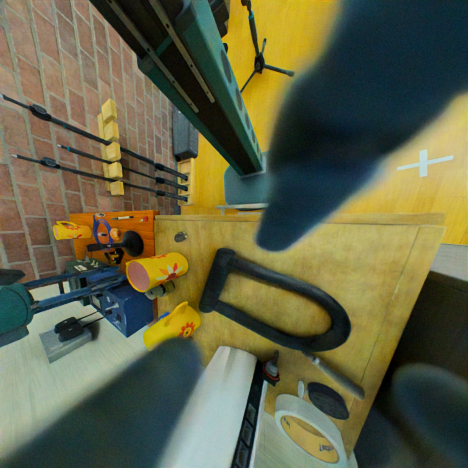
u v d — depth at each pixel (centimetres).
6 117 56.7
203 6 22.3
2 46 53.8
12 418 24.6
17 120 58.9
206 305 24.7
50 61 64.1
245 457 14.5
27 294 19.2
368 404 17.3
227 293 26.3
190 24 21.4
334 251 16.7
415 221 13.3
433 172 62.9
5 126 56.8
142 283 26.3
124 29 22.1
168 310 37.8
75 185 77.3
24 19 57.0
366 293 15.8
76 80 71.9
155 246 36.4
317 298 16.5
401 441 14.9
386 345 15.6
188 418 17.7
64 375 31.7
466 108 56.5
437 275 14.3
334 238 16.5
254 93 96.2
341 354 18.0
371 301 15.6
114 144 76.9
